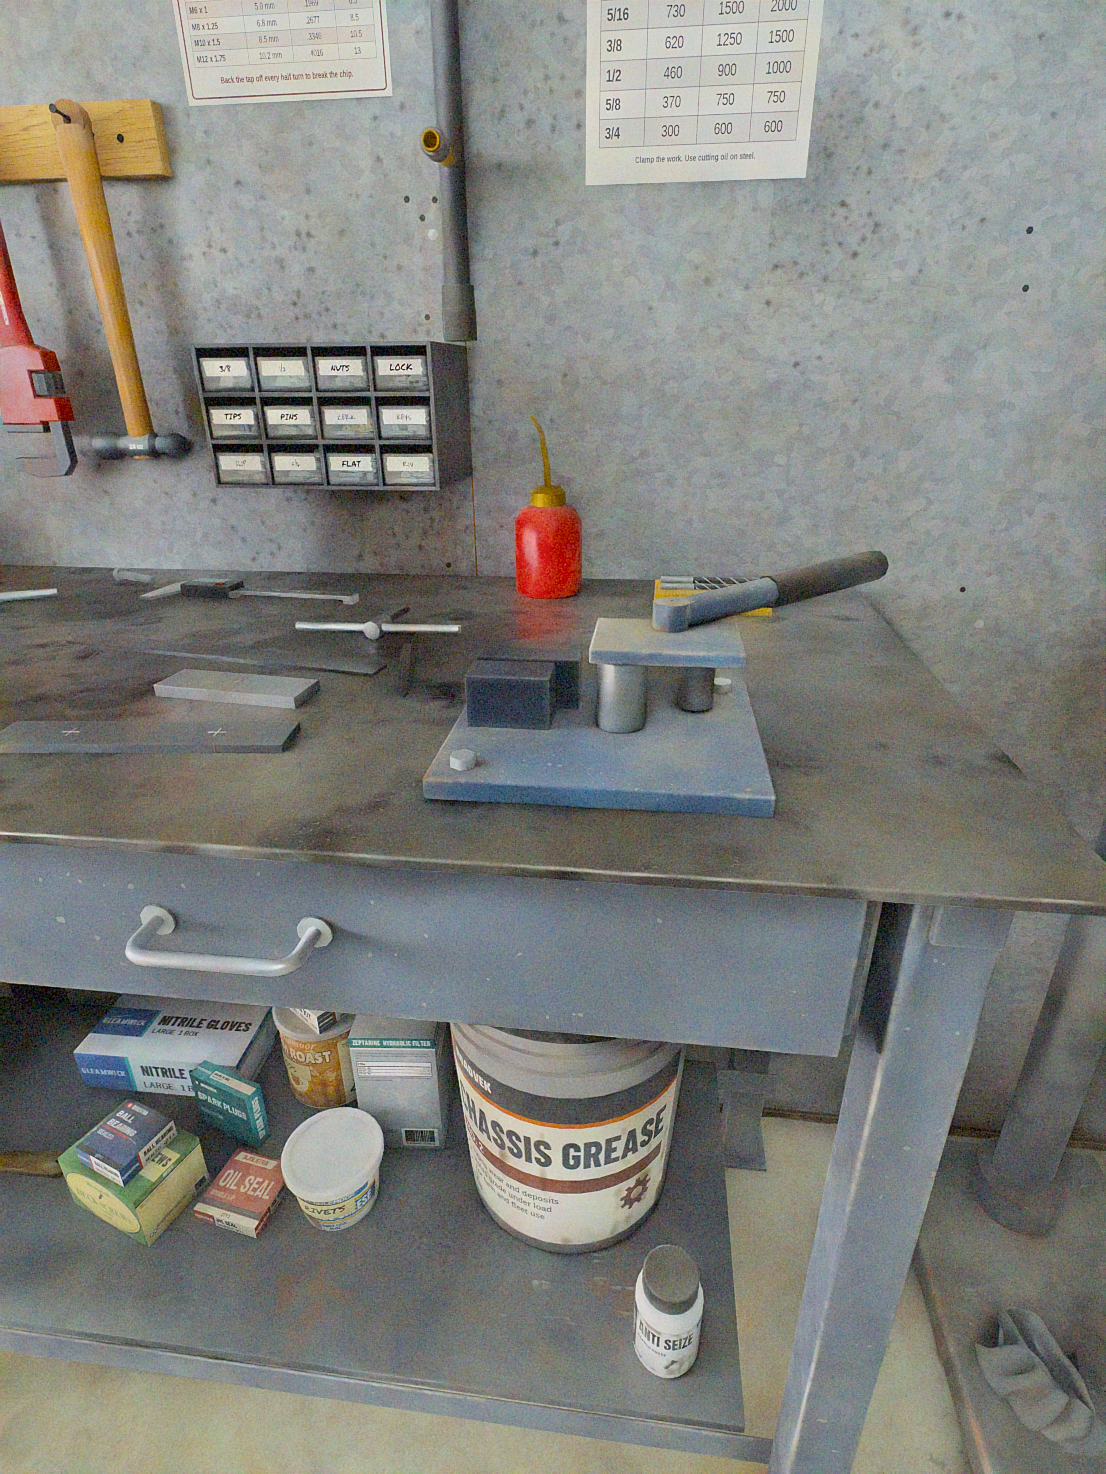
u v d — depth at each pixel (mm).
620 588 905
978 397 825
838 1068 1225
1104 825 863
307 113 795
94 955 497
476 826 427
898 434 849
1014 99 723
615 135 769
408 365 744
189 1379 945
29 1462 874
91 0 778
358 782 474
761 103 745
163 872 462
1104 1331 946
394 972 472
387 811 442
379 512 954
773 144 757
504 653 539
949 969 434
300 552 987
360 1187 879
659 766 460
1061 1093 971
